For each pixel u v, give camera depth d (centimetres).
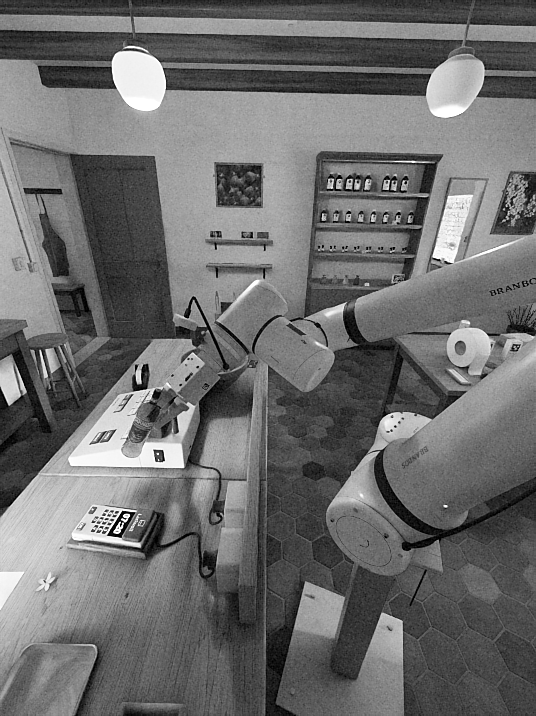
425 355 197.4
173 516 76.4
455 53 128.3
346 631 104.8
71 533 71.9
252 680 50.2
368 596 92.6
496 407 37.7
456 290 48.5
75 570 64.7
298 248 373.5
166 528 73.5
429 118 314.6
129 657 52.4
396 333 58.7
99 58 224.6
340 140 323.9
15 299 253.3
